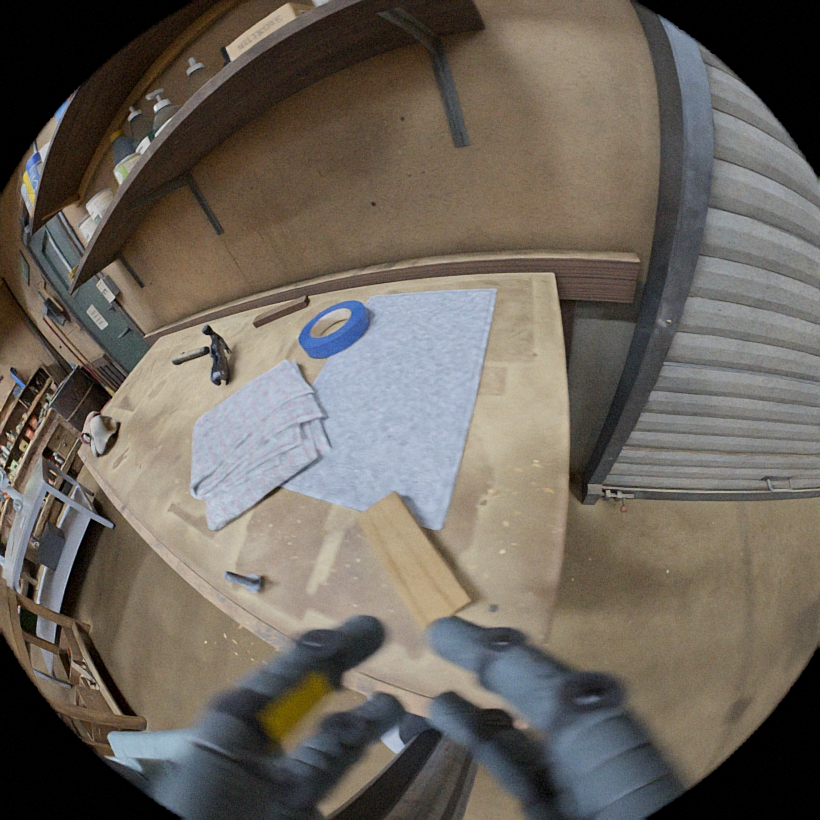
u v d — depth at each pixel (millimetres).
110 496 449
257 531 309
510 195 409
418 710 166
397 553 236
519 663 58
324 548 278
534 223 436
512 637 70
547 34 167
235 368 562
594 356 623
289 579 264
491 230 473
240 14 140
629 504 928
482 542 244
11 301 1398
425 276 555
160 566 1295
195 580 284
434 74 267
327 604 241
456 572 234
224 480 339
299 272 661
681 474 735
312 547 282
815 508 492
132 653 933
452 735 66
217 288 765
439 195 443
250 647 937
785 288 239
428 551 230
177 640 984
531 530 237
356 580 250
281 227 561
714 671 429
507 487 268
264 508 327
